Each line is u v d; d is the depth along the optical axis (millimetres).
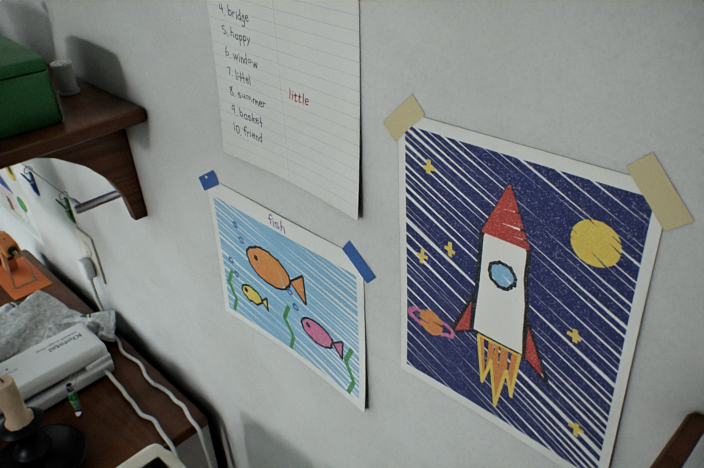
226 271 873
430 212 536
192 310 1038
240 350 962
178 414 1142
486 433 608
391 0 475
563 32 389
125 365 1255
